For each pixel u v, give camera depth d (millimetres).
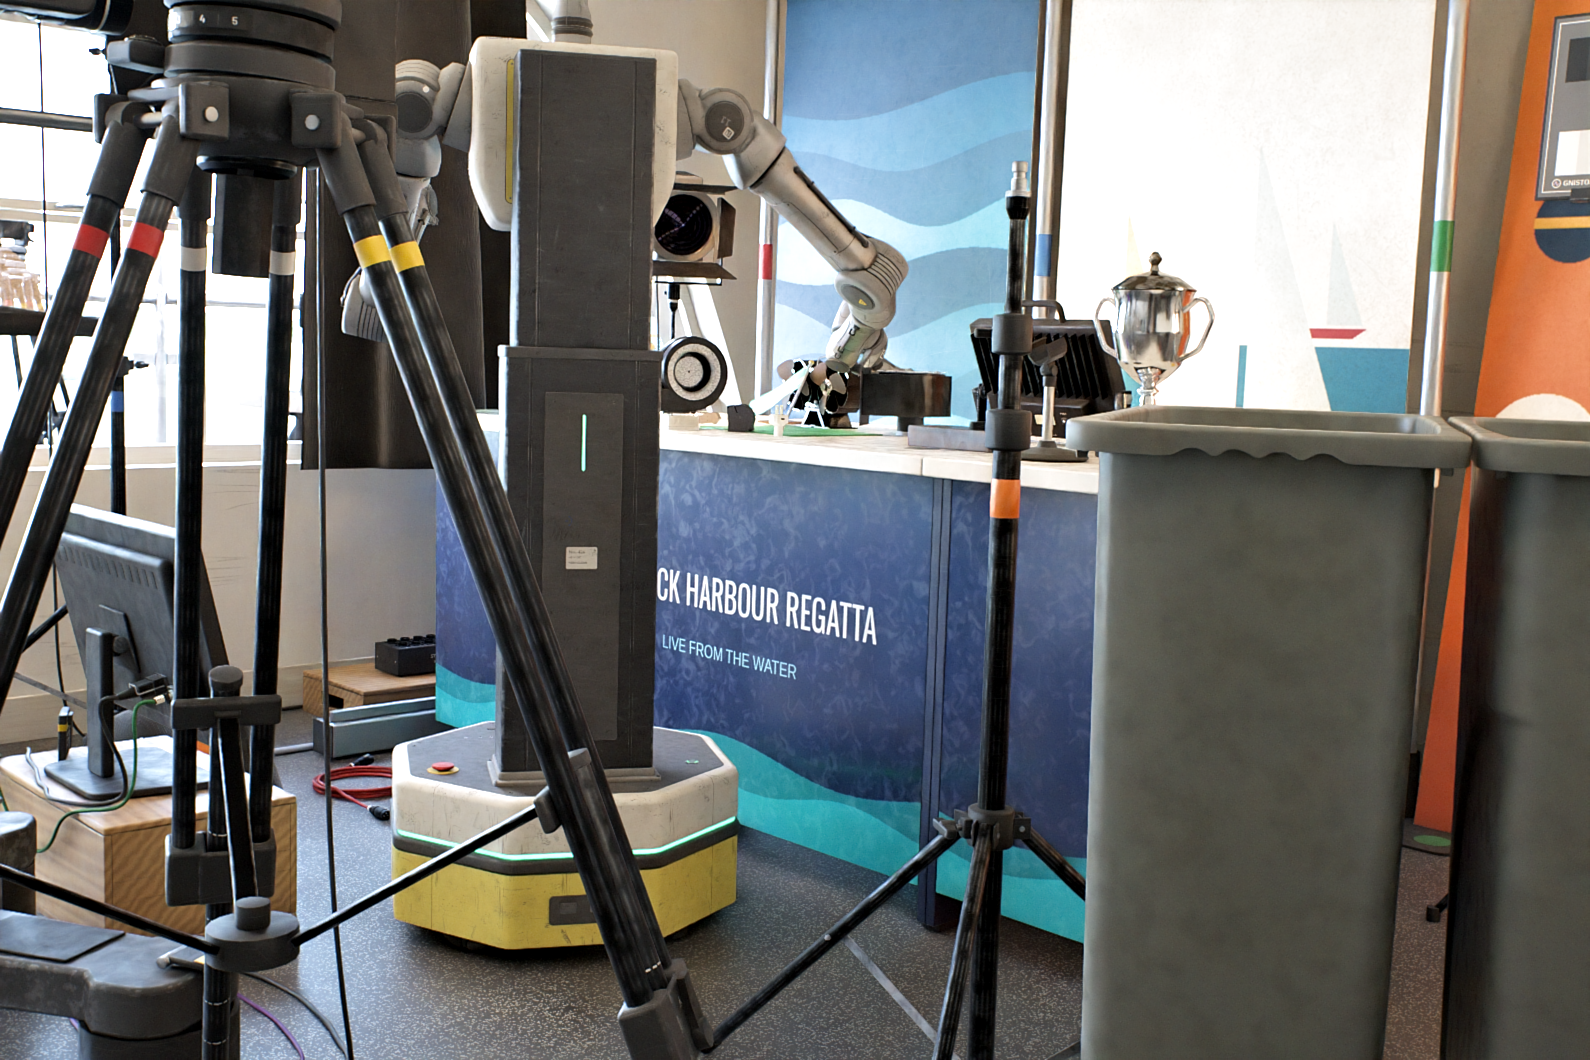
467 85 2565
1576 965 1157
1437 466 1133
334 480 4185
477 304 4092
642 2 4677
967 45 4198
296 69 1162
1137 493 1218
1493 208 3517
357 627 4269
